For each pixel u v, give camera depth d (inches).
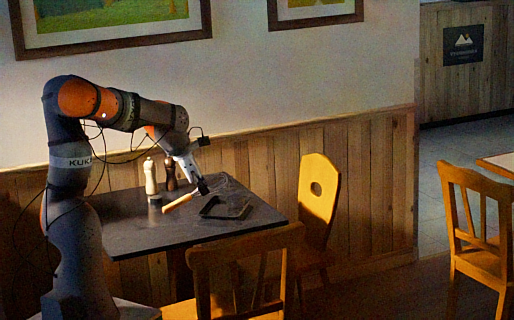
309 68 145.43
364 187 157.03
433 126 269.89
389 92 154.12
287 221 117.06
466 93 270.66
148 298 143.87
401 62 153.40
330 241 157.17
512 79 277.47
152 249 109.19
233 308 115.01
